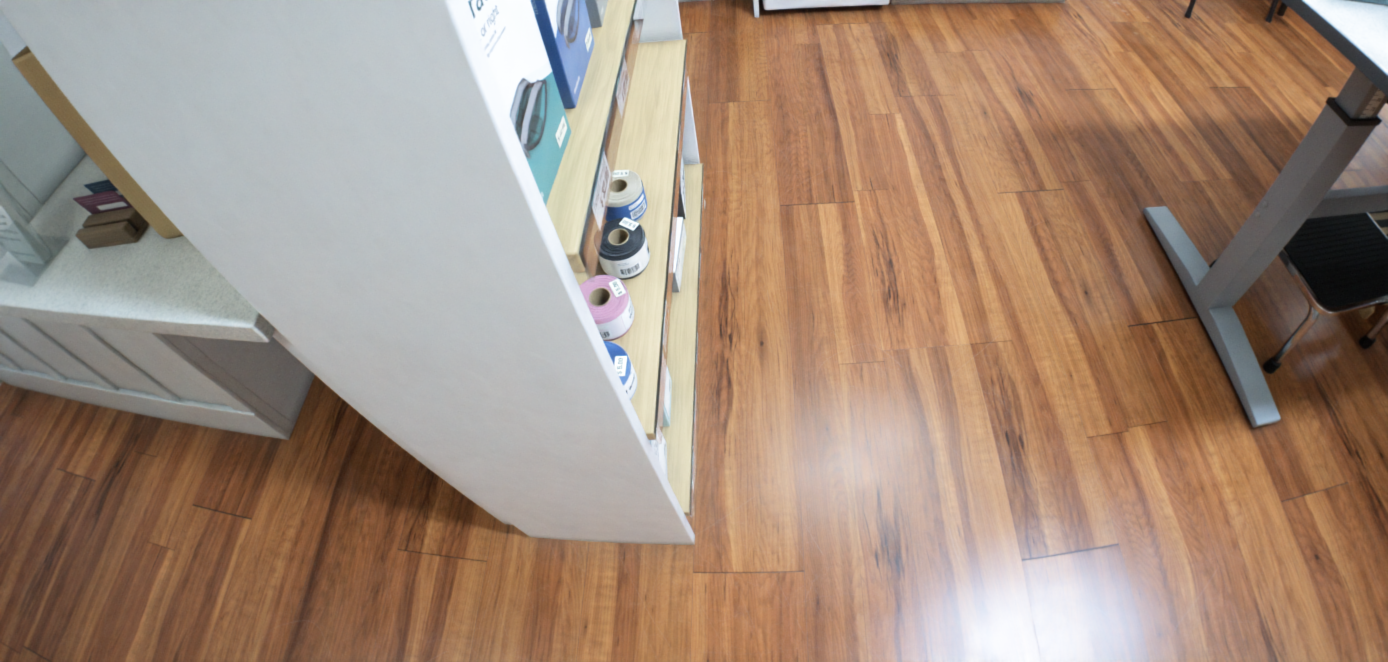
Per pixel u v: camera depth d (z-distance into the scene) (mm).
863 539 942
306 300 432
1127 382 1067
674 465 922
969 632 807
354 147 311
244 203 349
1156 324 1146
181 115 295
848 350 1211
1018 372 1124
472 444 638
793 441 1086
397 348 478
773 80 1892
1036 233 1365
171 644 815
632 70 1118
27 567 883
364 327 456
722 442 1099
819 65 1928
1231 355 1018
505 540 989
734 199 1545
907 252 1371
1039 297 1240
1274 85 1670
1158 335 1127
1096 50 1876
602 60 567
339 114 294
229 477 1078
